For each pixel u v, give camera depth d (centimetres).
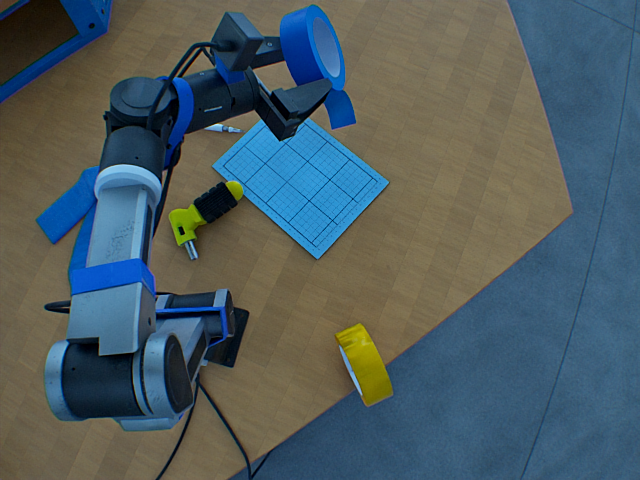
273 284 77.1
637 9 205.9
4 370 72.5
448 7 93.6
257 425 70.9
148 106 43.9
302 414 71.4
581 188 177.2
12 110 86.8
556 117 186.1
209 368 73.3
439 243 79.1
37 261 78.0
